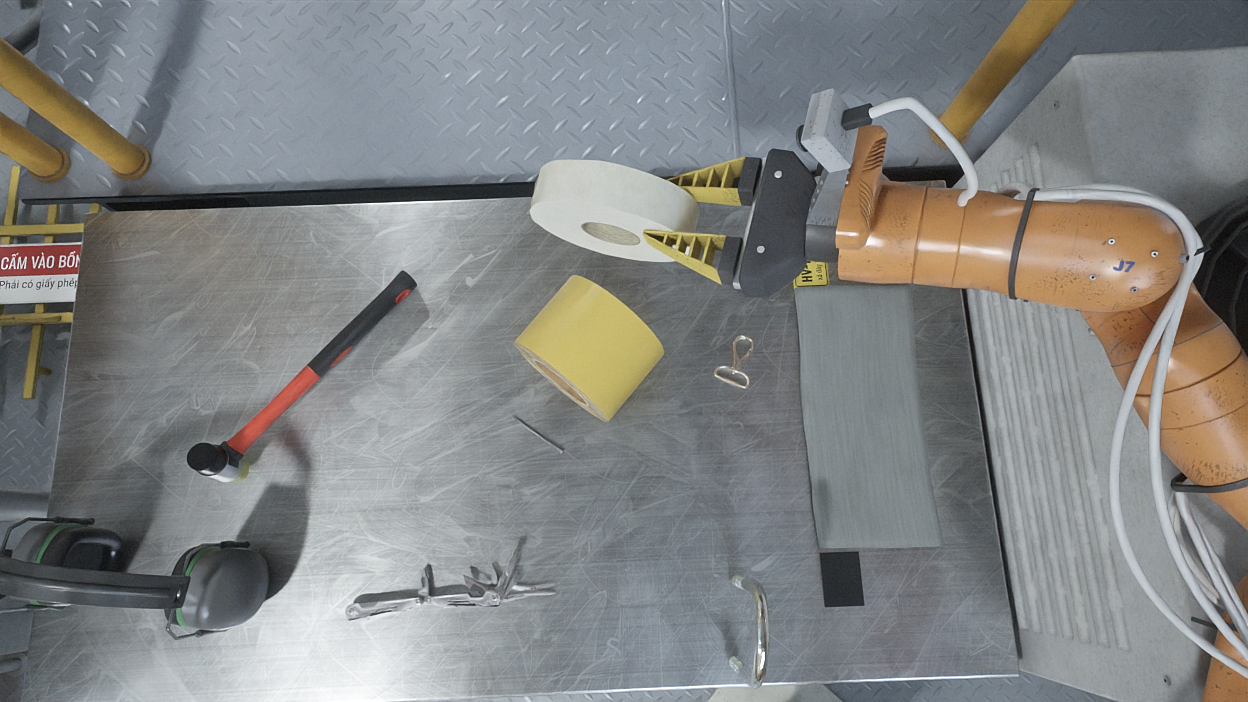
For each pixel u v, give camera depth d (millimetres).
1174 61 751
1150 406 508
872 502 905
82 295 975
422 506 914
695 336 960
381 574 897
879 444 922
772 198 597
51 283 1761
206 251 988
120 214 1000
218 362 955
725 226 993
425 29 1152
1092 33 1145
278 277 980
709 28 1151
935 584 892
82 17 1157
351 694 868
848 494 907
